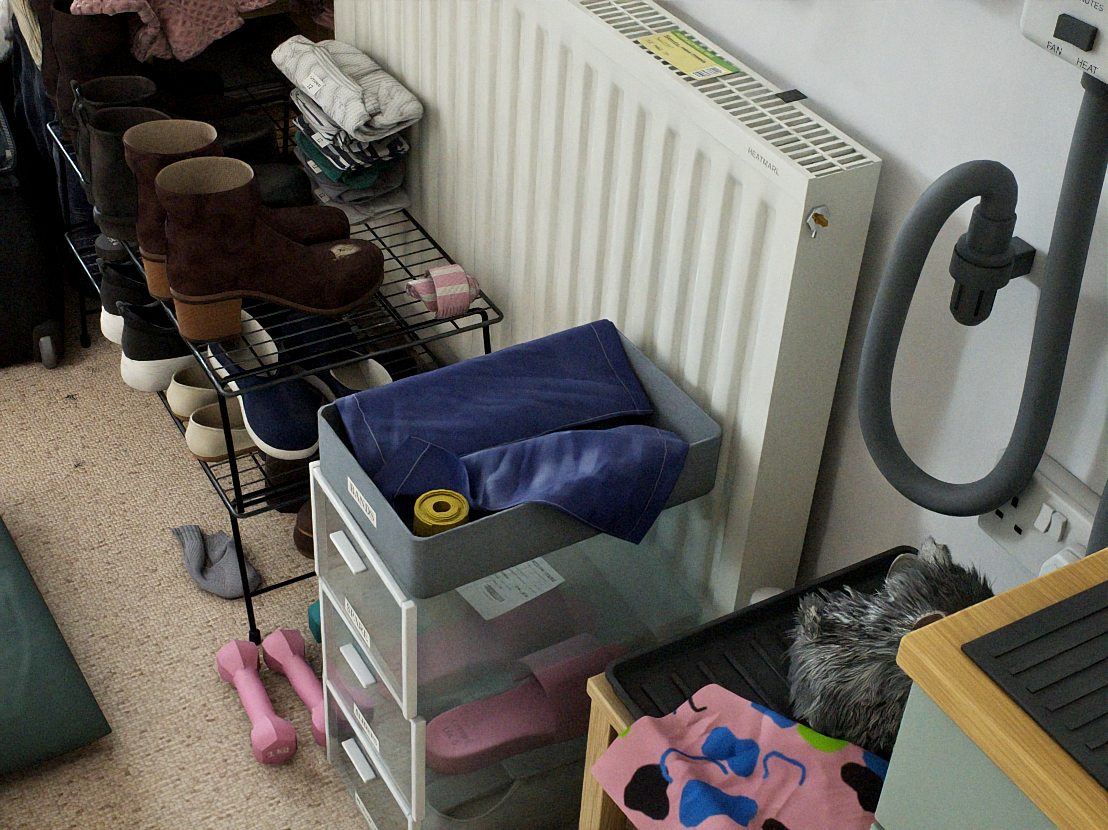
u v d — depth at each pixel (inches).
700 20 61.51
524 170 69.15
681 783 47.79
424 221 80.78
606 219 64.40
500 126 70.04
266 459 82.86
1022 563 51.43
